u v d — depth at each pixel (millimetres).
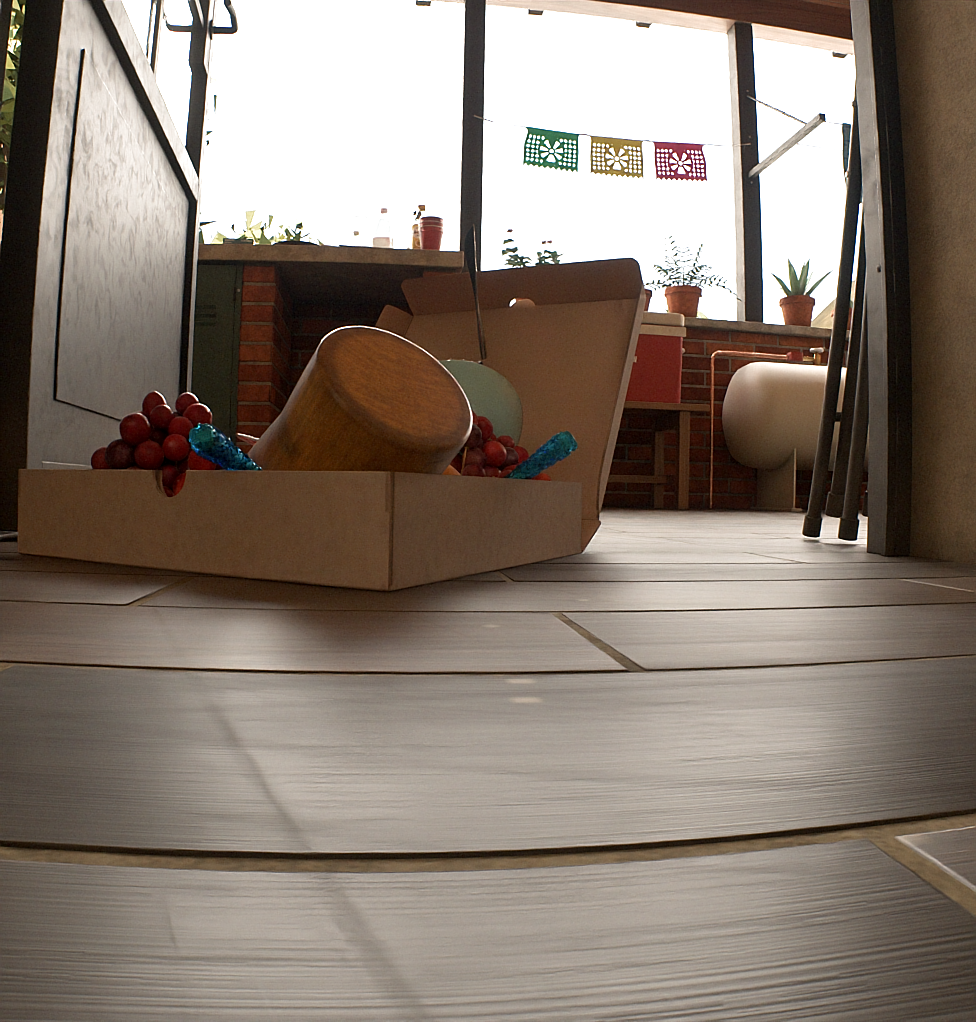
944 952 91
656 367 3201
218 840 125
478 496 565
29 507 601
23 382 743
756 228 3729
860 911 102
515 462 740
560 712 212
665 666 272
